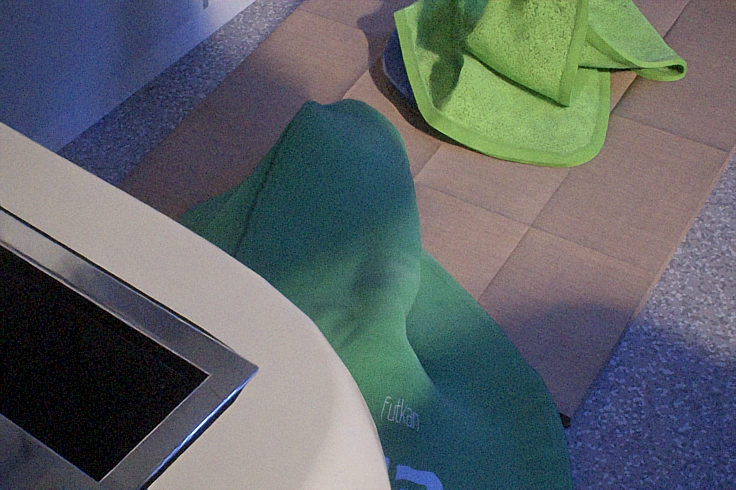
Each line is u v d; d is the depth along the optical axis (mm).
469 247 689
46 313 369
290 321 348
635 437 611
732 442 607
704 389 628
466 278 675
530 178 722
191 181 732
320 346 342
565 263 679
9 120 743
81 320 360
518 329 650
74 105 775
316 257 655
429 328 647
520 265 679
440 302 659
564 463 595
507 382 625
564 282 670
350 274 646
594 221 698
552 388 625
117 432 368
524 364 629
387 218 667
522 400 618
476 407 621
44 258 365
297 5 847
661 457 603
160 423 326
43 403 385
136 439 364
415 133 751
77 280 359
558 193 714
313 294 641
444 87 758
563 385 626
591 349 640
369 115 728
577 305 659
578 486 594
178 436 323
